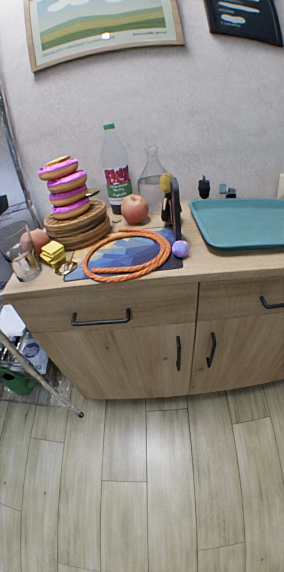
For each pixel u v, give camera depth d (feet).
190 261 1.528
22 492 2.158
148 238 1.809
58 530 1.757
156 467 2.495
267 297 1.602
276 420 2.681
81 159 2.073
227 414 2.922
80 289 1.508
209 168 2.158
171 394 2.855
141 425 2.981
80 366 2.290
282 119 1.644
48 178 1.468
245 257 1.502
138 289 1.533
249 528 1.588
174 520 1.888
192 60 1.309
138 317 1.733
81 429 2.984
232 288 1.534
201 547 1.514
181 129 1.868
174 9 0.813
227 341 1.994
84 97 1.591
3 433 2.886
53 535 1.680
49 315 1.714
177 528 1.791
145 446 2.739
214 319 1.781
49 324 1.794
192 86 1.525
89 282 1.487
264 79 1.345
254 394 3.066
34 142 1.871
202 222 1.903
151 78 1.478
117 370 2.339
